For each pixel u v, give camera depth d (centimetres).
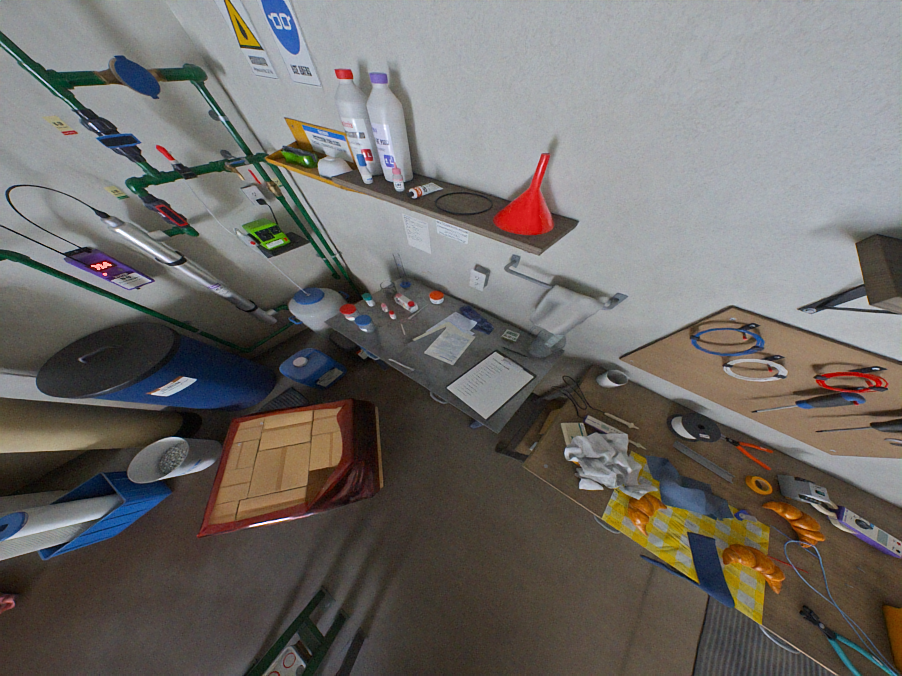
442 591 114.1
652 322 70.3
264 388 163.5
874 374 48.8
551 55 39.4
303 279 175.2
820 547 67.8
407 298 113.5
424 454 150.5
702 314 60.1
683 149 39.6
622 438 81.6
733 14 28.7
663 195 45.8
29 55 66.3
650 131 40.0
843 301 43.2
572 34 36.5
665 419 89.3
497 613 110.3
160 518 127.7
